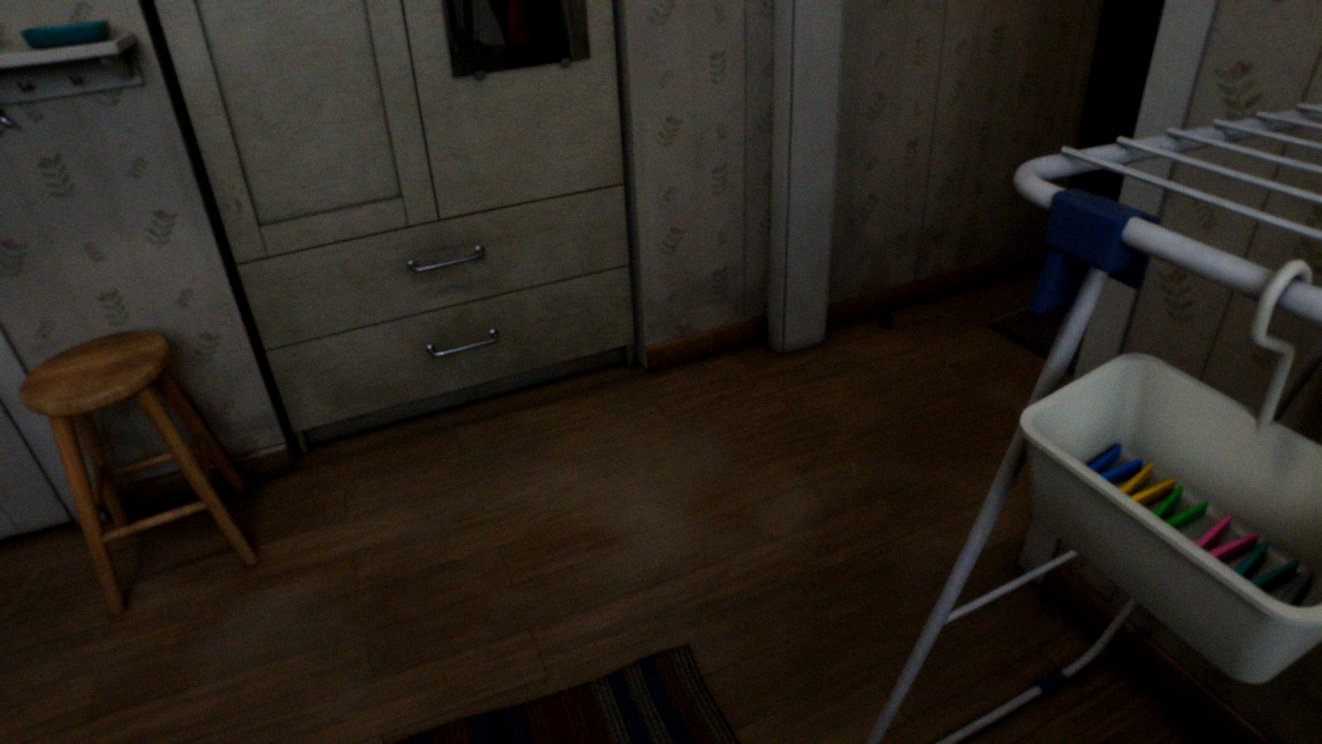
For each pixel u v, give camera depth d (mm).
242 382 1552
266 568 1417
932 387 1857
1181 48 850
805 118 1714
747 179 1843
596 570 1399
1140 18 1885
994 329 2085
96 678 1197
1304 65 748
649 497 1567
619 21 1577
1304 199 403
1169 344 978
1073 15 1990
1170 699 1081
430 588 1371
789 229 1841
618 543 1457
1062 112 2143
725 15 1624
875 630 1250
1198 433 424
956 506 1495
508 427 1793
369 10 1352
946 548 1400
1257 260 842
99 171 1262
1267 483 391
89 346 1308
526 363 1851
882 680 1165
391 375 1716
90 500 1242
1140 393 456
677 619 1294
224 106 1325
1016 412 1751
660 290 1888
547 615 1311
